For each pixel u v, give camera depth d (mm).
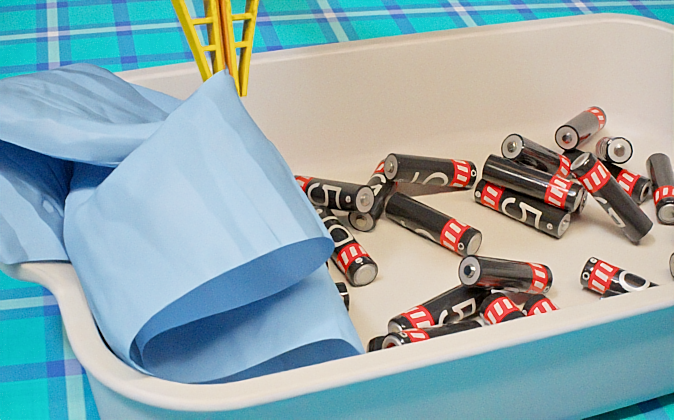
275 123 562
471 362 389
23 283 515
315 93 562
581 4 811
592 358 416
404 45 568
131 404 364
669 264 525
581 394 429
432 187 582
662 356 434
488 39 584
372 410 386
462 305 484
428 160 562
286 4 782
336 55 556
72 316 380
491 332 384
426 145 600
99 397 384
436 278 519
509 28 588
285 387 358
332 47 558
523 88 607
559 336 396
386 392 382
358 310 498
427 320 475
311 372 364
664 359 436
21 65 692
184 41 727
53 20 747
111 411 378
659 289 408
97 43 721
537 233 553
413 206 542
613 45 614
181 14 402
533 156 559
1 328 488
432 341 379
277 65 547
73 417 446
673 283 412
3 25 739
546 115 621
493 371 397
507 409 417
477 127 608
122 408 370
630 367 430
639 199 571
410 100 584
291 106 561
